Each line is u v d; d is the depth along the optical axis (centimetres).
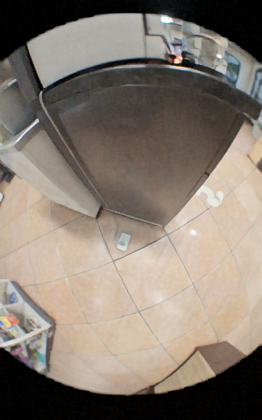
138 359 31.2
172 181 29.0
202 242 73.1
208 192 89.2
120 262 74.1
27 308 43.9
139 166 28.4
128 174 33.4
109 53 6.1
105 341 43.9
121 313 57.1
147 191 38.9
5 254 78.8
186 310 52.5
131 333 48.0
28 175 41.3
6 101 9.1
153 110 13.8
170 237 78.0
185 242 75.0
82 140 25.0
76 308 58.8
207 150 16.4
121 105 14.4
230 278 55.9
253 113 5.6
